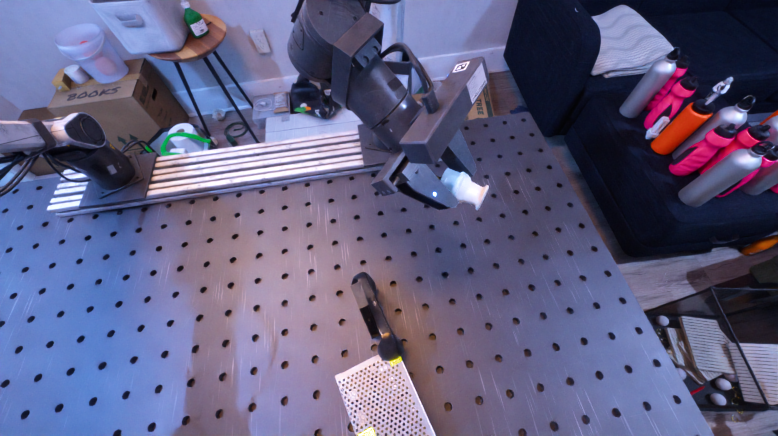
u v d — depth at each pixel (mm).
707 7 1752
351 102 311
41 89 1729
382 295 564
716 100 1376
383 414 432
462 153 378
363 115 318
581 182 1713
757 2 1764
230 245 618
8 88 1691
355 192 678
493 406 475
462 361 507
